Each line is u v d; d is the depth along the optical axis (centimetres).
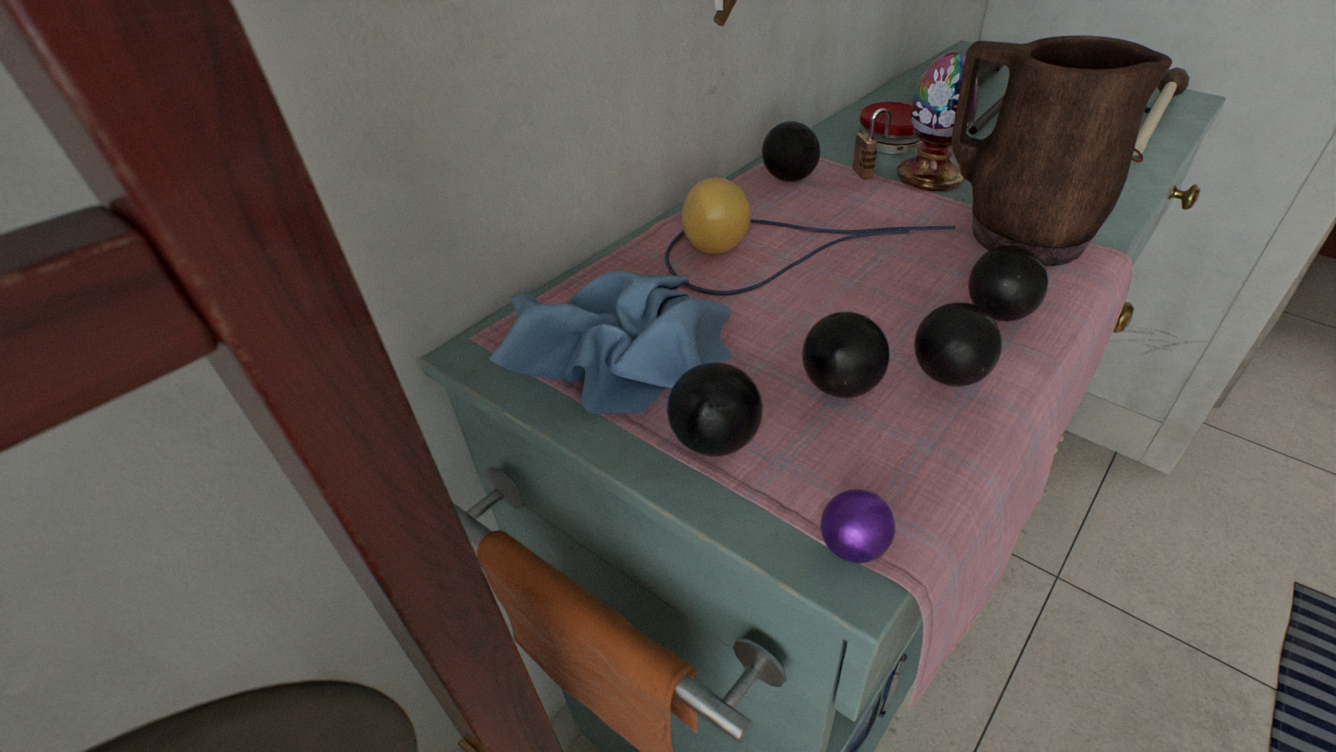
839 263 66.2
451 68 47.8
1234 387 171.2
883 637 39.2
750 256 66.1
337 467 27.4
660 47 62.8
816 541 43.6
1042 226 62.8
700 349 54.4
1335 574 132.9
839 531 39.9
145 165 18.7
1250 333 124.9
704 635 55.6
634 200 68.5
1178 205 120.5
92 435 39.6
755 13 71.6
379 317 51.1
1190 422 140.6
